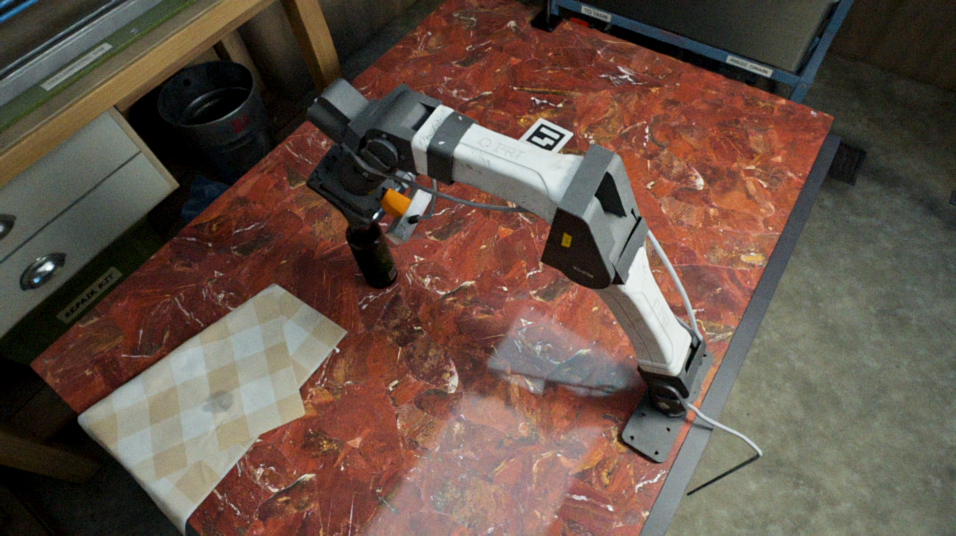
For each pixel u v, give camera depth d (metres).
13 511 1.360
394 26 2.550
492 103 1.193
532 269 0.961
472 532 0.739
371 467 0.791
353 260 0.986
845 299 1.695
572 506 0.752
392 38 2.501
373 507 0.761
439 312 0.922
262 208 1.061
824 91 2.201
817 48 1.646
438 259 0.980
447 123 0.559
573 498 0.757
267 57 2.062
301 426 0.827
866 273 1.742
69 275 1.160
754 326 0.888
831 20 1.658
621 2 1.730
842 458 1.443
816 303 1.692
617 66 1.243
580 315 0.909
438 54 1.292
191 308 0.946
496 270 0.963
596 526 0.737
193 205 1.678
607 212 0.568
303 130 1.173
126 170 1.164
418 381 0.858
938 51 2.094
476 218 1.026
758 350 1.618
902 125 2.084
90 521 1.433
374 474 0.785
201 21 1.129
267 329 0.915
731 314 0.898
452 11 1.383
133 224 1.257
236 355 0.890
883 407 1.511
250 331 0.913
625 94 1.192
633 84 1.208
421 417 0.827
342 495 0.771
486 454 0.794
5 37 1.122
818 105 2.159
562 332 0.893
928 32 2.067
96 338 0.922
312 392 0.855
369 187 0.693
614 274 0.558
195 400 0.853
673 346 0.670
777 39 1.535
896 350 1.598
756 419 1.509
